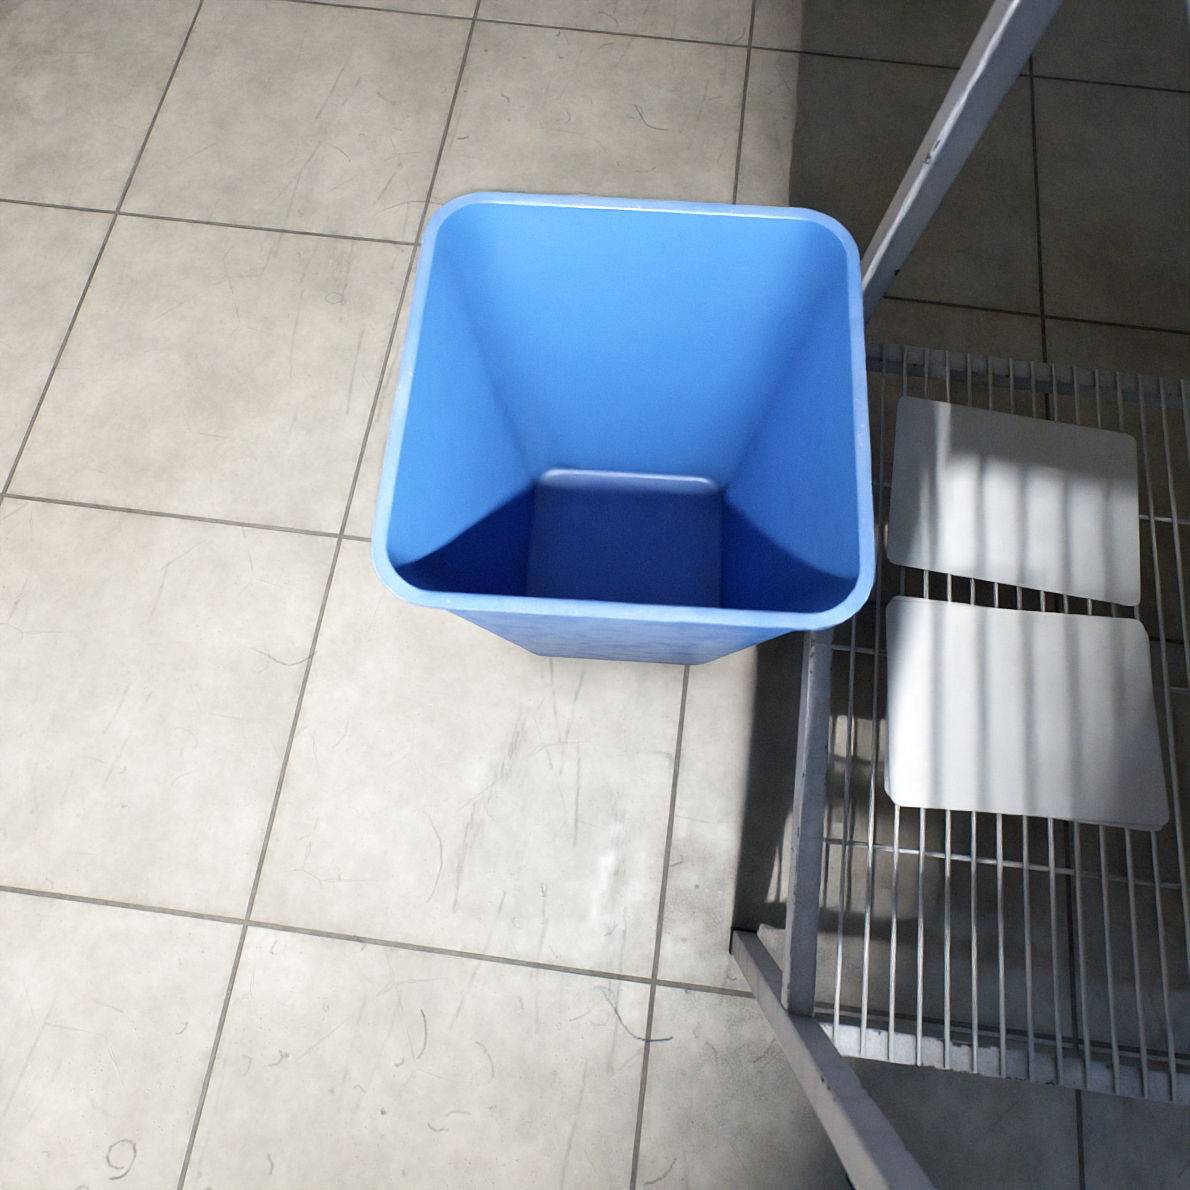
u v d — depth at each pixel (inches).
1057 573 19.12
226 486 28.12
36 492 28.00
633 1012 23.11
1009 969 23.52
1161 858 24.52
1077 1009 23.21
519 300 17.97
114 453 28.49
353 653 26.31
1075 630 18.63
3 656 26.19
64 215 31.71
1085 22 35.40
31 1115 22.19
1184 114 33.79
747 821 24.78
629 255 16.14
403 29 34.96
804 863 17.24
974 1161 22.03
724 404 22.52
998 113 33.72
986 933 23.82
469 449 18.02
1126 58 34.75
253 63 34.28
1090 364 29.94
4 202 31.89
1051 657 18.42
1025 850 17.23
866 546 12.74
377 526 12.78
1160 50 34.92
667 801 24.95
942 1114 22.37
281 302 30.51
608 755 25.37
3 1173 21.75
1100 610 26.96
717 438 24.82
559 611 12.38
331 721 25.62
